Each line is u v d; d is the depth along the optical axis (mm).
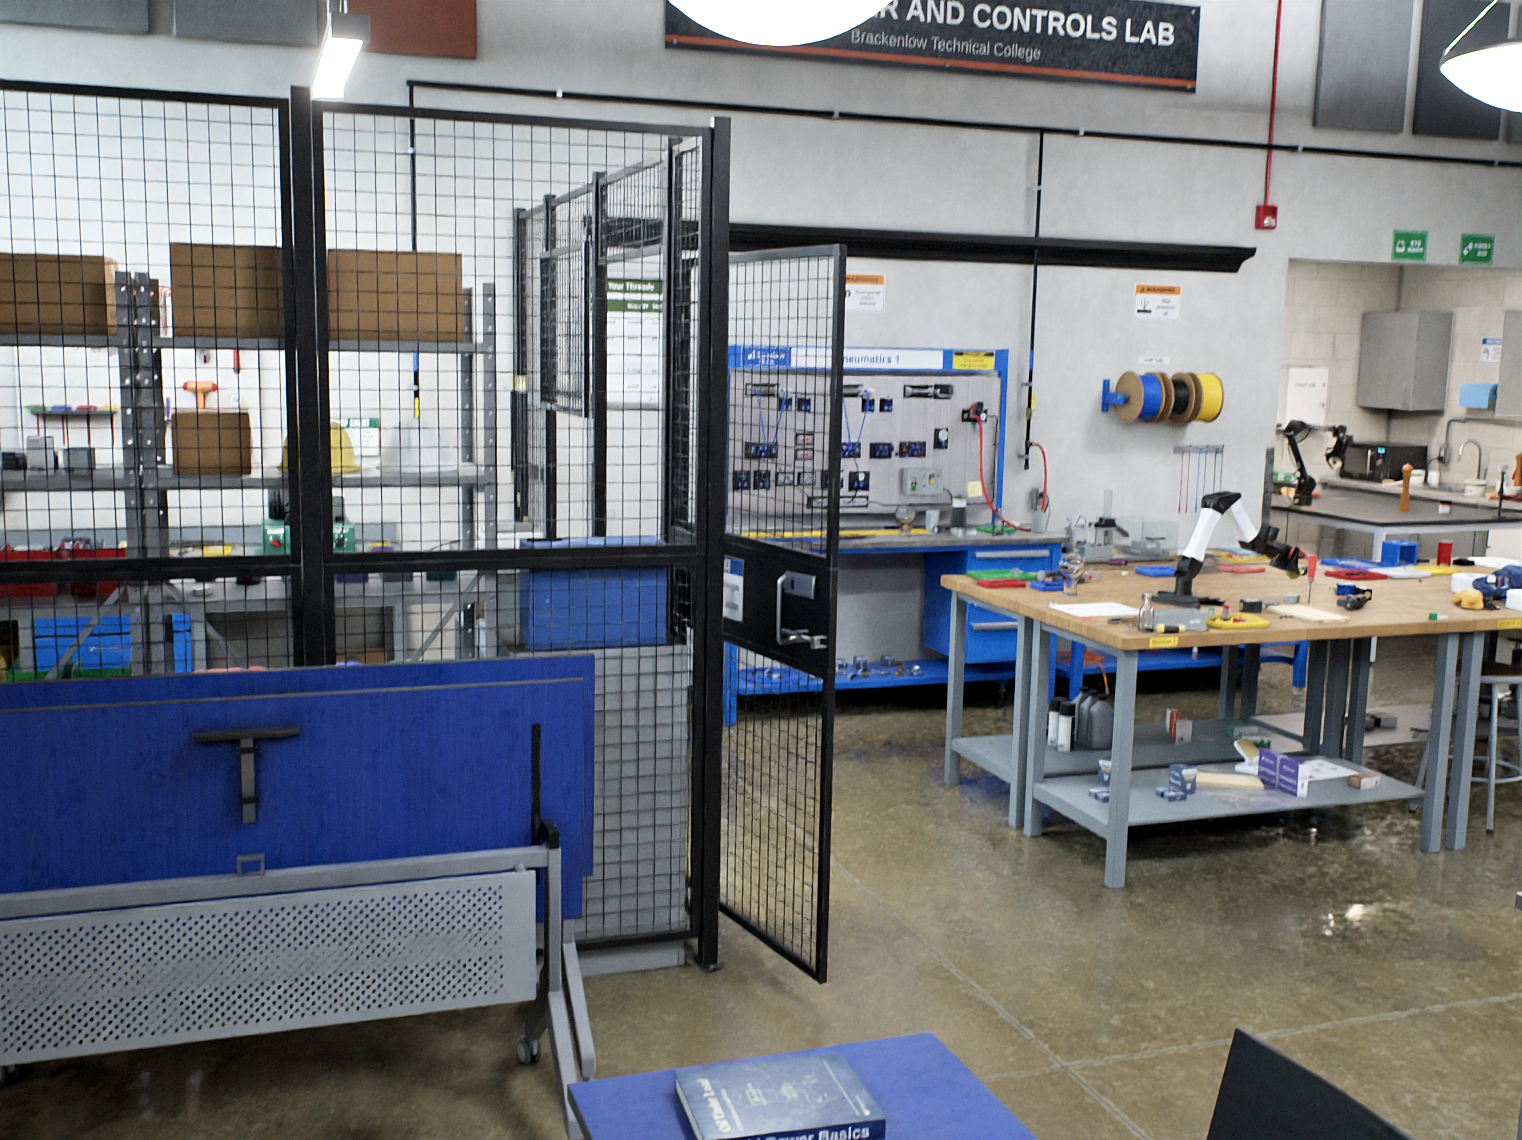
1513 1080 3884
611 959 4425
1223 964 4587
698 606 4327
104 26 6386
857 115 7524
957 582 6195
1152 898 5132
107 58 6452
